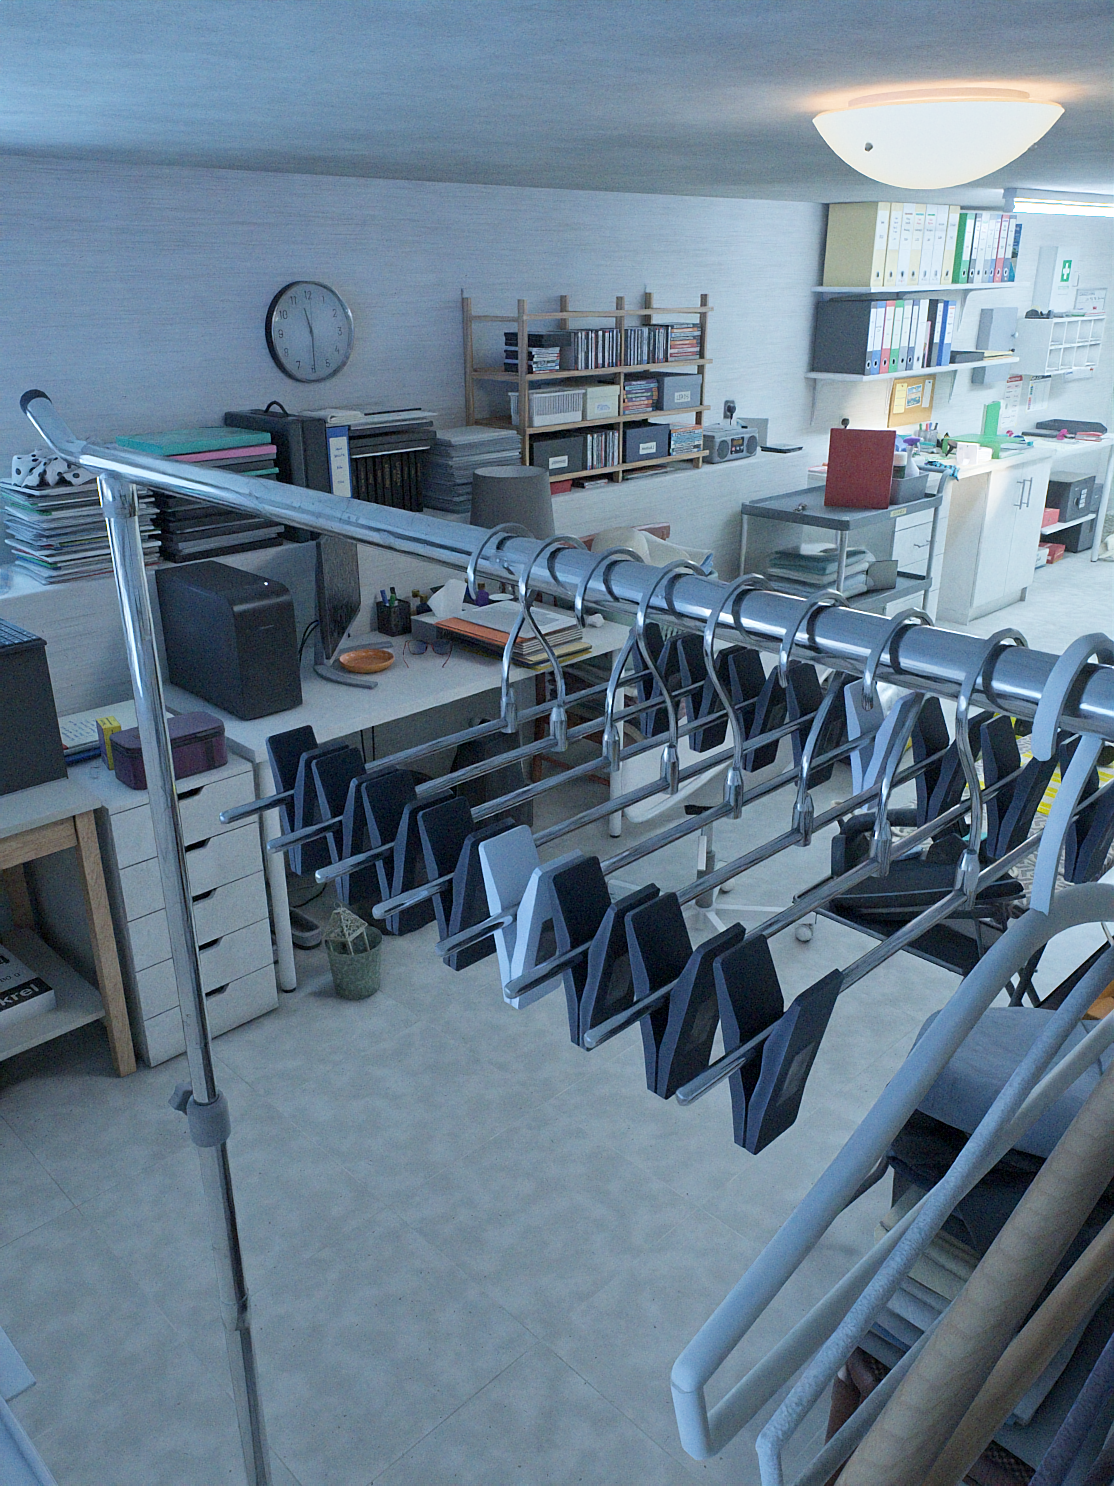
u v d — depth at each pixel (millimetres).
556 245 4292
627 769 3247
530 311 4289
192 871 2756
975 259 5814
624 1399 2010
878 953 410
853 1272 404
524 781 4401
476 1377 2049
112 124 2292
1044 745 385
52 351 3160
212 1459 1914
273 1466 1902
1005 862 471
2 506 3177
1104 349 7878
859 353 5367
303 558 3468
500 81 1740
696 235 4799
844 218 5255
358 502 666
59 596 2988
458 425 4196
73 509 3003
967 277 5822
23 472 2928
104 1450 1930
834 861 1936
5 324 3062
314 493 694
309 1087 2767
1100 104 2045
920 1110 1466
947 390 6568
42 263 3085
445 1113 2681
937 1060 388
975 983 402
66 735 2856
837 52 1514
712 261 4910
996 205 5685
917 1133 1503
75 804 2512
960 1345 318
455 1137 2607
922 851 1866
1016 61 1596
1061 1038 385
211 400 3514
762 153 2894
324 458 3428
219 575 3040
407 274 3877
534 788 539
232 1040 2936
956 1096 1431
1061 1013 388
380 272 3803
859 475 4825
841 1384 1582
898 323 5468
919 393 6329
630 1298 2203
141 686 936
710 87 1806
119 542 892
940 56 1551
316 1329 2142
